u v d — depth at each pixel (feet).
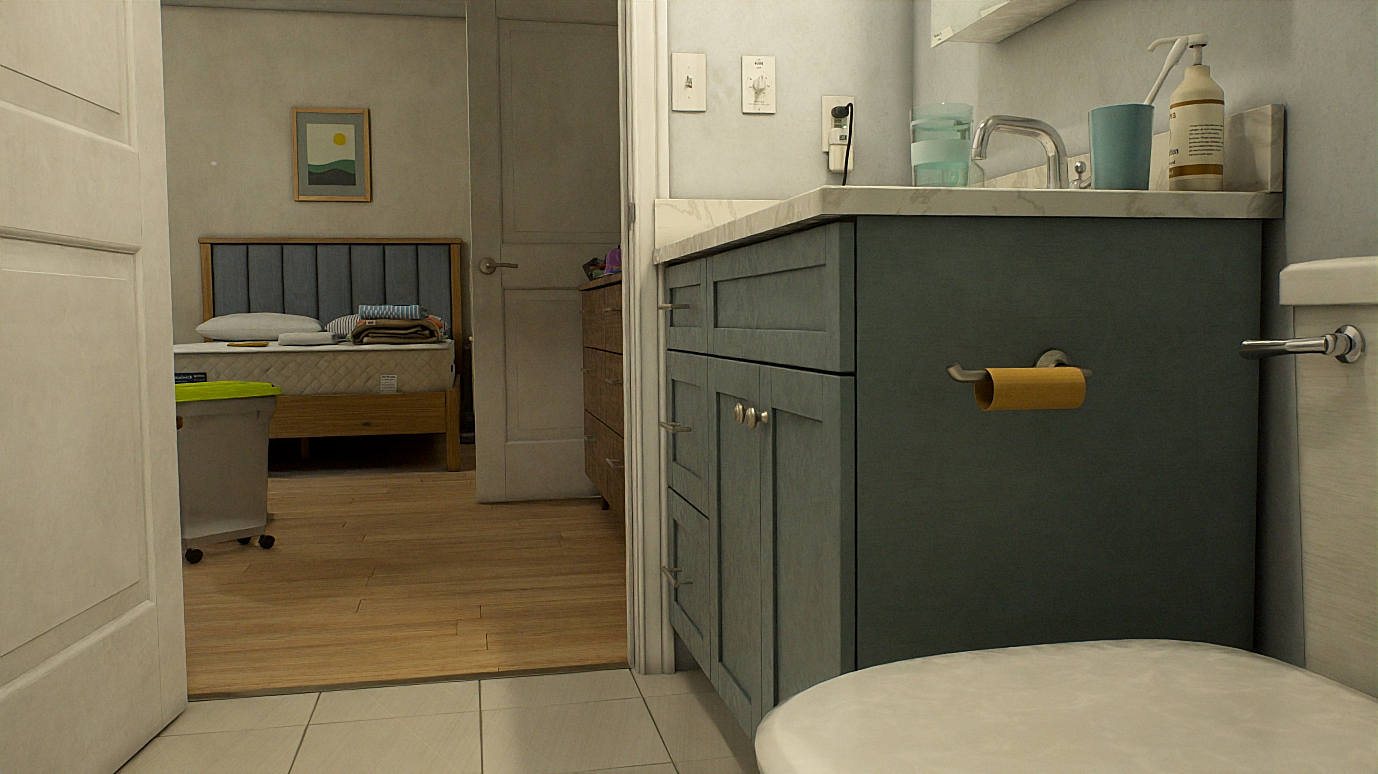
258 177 22.474
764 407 4.672
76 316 5.252
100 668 5.423
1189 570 4.041
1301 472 3.095
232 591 9.434
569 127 13.796
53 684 4.971
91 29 5.441
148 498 6.039
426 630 8.183
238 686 6.965
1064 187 4.936
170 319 6.339
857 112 7.215
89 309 5.383
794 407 4.243
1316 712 2.358
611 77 13.899
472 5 13.398
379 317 16.773
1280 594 4.061
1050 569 3.922
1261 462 4.144
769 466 4.615
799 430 4.258
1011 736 2.247
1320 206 3.827
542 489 13.956
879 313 3.732
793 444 4.342
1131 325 3.934
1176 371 3.982
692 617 6.433
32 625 4.815
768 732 2.351
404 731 6.171
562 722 6.284
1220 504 4.052
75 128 5.282
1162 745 2.190
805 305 4.146
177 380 15.956
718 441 5.616
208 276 22.182
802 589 4.267
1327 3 3.773
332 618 8.541
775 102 7.082
